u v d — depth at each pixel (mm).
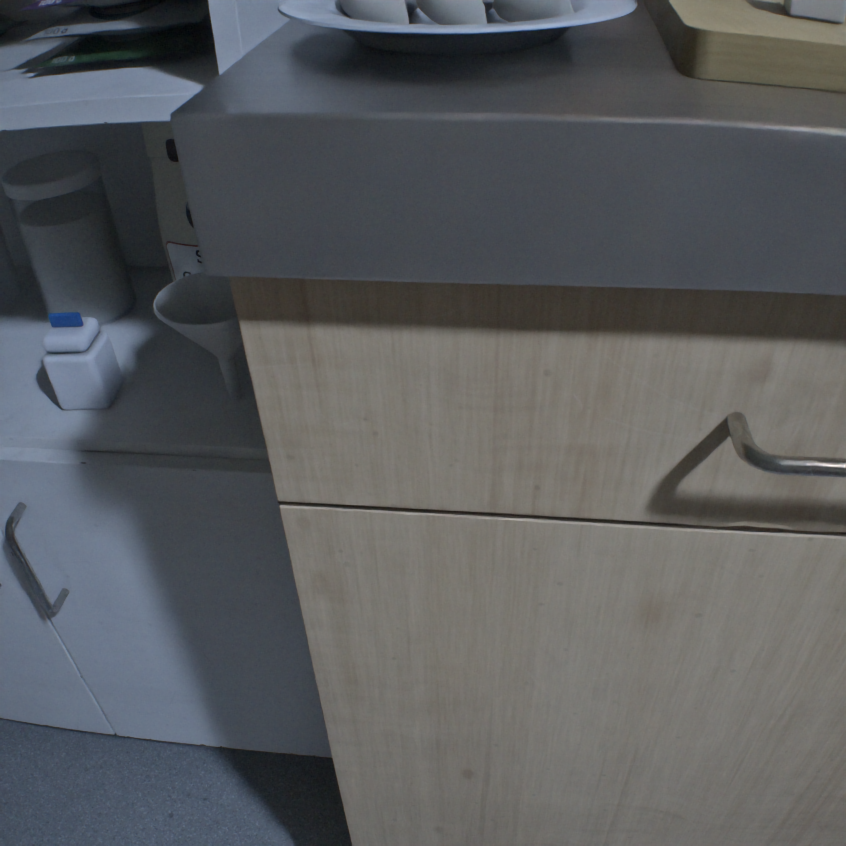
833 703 498
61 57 558
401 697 544
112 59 547
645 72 307
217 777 1035
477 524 423
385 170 280
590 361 347
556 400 363
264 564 752
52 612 788
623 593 447
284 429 393
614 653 485
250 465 679
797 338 328
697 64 296
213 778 1034
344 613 488
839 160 259
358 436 390
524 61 322
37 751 1063
